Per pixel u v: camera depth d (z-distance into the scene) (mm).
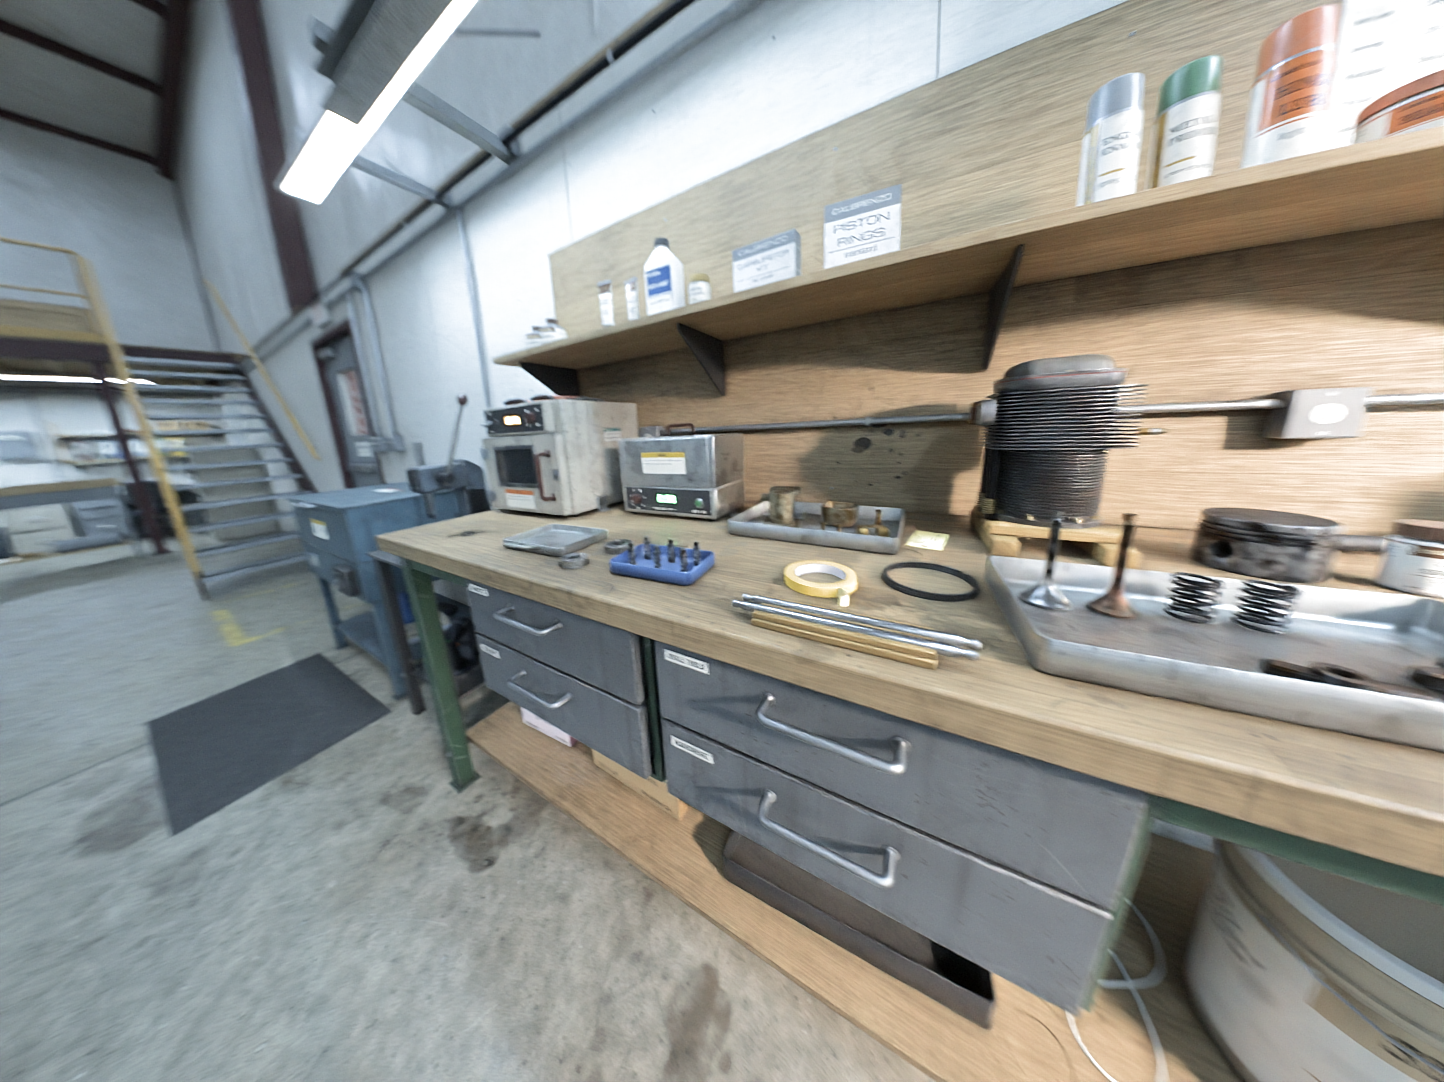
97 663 2021
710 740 523
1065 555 610
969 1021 568
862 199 680
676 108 1080
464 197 1620
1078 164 676
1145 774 259
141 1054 648
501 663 810
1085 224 510
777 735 454
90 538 3978
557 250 1412
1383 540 512
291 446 4127
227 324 5888
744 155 1009
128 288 5788
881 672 353
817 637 408
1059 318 736
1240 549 495
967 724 317
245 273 4779
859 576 577
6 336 3475
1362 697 237
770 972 746
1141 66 609
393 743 1396
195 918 863
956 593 502
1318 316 566
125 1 3936
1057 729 283
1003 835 338
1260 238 556
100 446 5130
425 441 2343
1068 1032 545
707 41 996
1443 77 356
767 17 909
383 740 1413
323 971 770
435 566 840
